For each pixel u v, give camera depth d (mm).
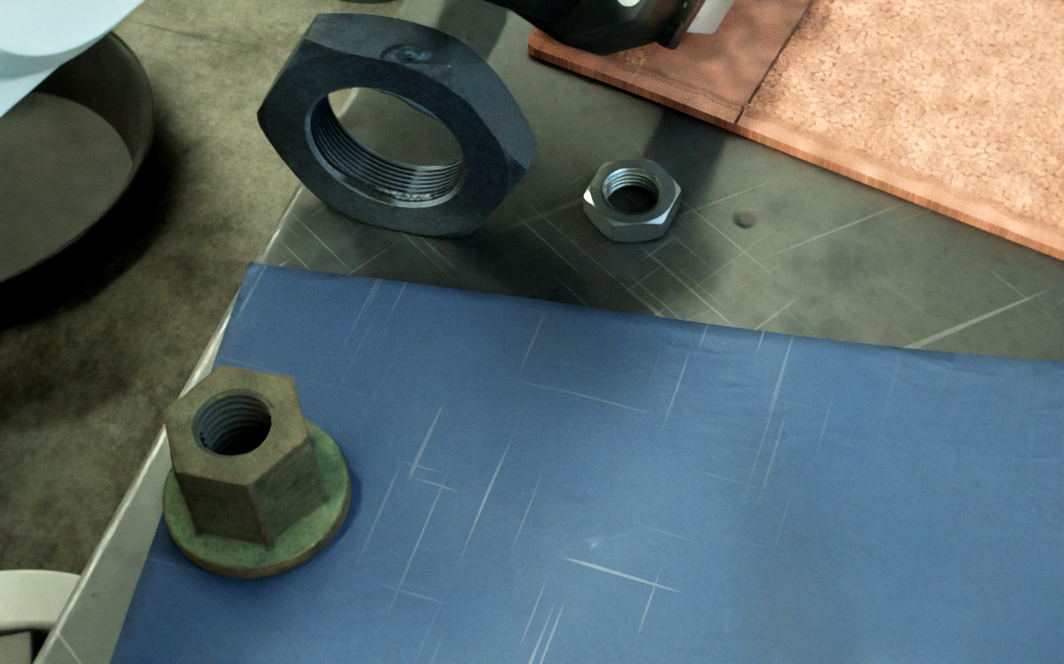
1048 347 442
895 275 457
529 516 413
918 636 392
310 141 449
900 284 455
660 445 424
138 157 1548
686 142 487
